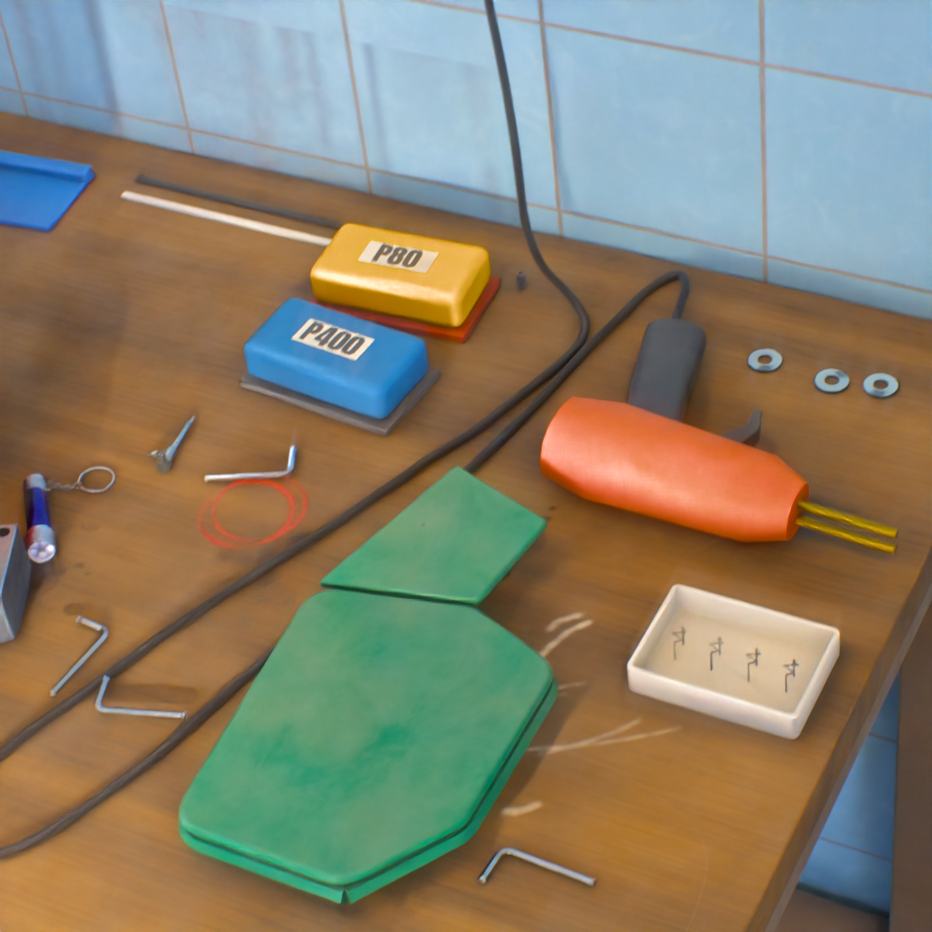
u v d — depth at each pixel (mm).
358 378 1472
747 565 1369
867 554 1366
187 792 1247
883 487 1405
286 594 1389
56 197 1701
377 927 1207
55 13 1704
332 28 1588
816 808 1260
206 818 1232
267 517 1439
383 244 1568
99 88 1735
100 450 1499
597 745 1281
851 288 1530
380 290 1542
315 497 1448
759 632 1325
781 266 1545
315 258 1624
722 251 1560
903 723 1695
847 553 1368
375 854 1204
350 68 1605
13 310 1615
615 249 1599
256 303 1594
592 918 1198
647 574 1372
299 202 1674
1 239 1677
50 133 1769
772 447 1440
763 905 1205
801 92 1444
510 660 1292
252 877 1238
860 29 1394
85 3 1682
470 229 1631
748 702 1267
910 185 1453
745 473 1357
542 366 1517
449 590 1335
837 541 1376
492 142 1590
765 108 1465
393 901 1218
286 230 1646
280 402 1516
